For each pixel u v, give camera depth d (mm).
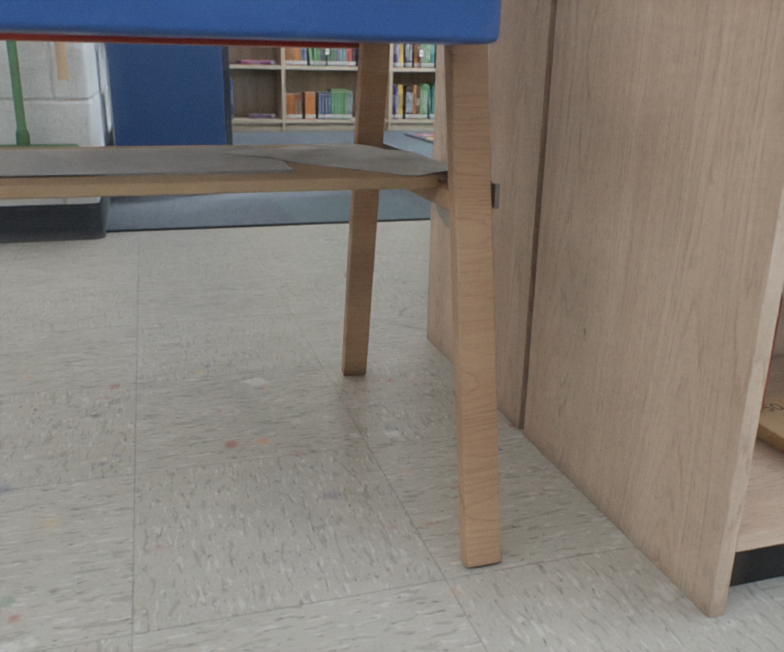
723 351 707
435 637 723
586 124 900
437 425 1145
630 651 710
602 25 854
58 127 2147
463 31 651
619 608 766
